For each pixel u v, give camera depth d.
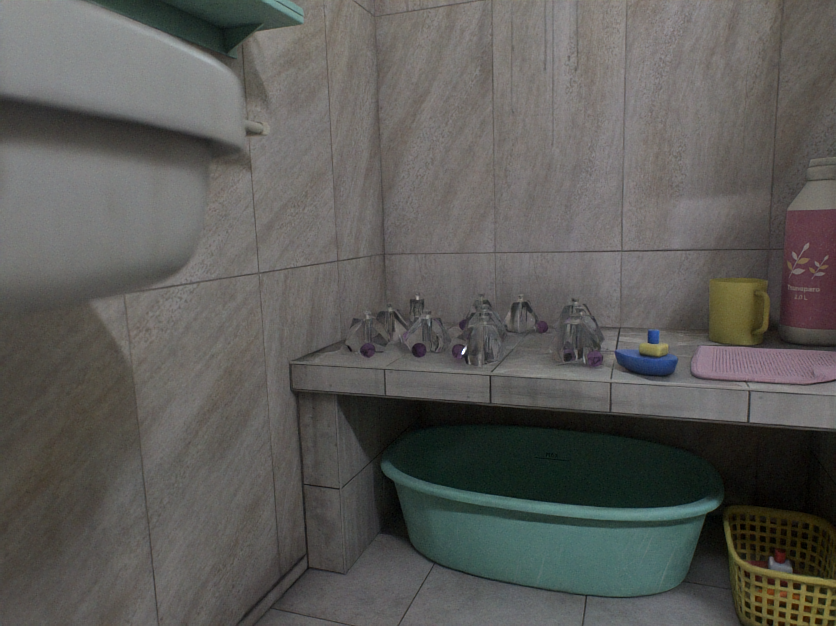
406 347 1.275
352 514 1.257
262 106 1.083
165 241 0.379
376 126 1.549
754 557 1.257
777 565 1.131
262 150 1.086
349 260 1.421
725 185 1.321
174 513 0.898
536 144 1.442
